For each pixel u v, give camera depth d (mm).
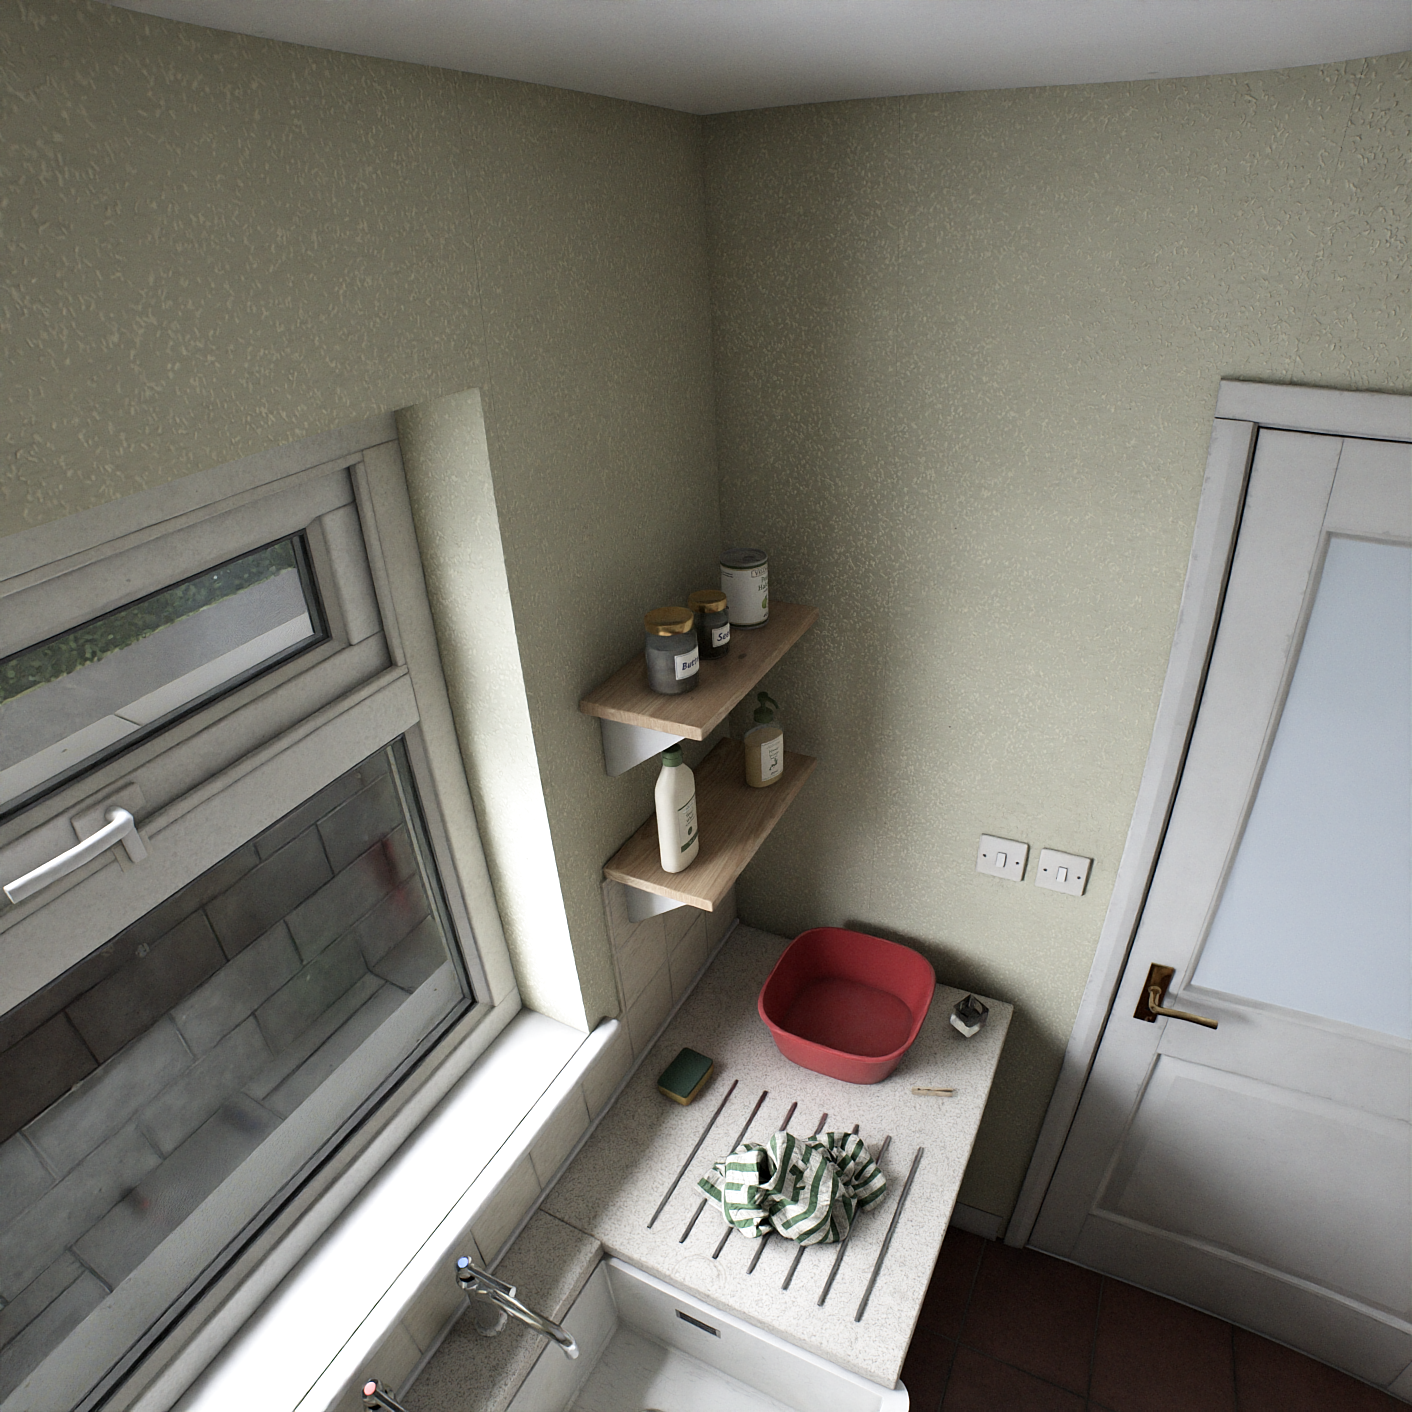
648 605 1308
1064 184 998
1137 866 1374
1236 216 926
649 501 1253
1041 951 1562
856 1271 1188
